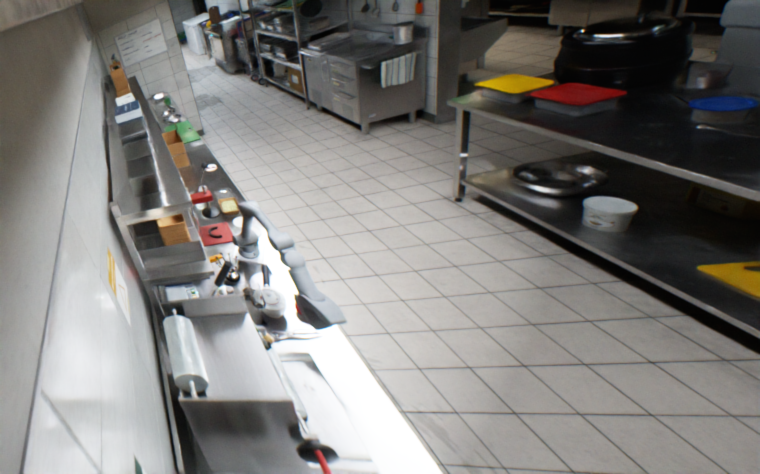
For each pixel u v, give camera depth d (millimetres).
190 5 9756
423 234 2205
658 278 1432
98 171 1315
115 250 1128
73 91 1395
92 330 660
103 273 880
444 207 2299
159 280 1240
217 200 2165
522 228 1987
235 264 1619
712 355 1324
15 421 355
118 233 1283
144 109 1932
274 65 4704
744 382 1244
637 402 1307
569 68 1702
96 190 1155
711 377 1283
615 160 1903
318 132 3591
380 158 2913
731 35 1534
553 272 1753
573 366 1454
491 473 1313
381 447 962
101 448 527
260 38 5251
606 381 1382
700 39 2550
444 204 2317
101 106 2249
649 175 1769
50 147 811
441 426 1471
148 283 1260
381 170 2799
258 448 939
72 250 705
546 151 2324
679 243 1497
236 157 3849
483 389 1510
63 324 542
